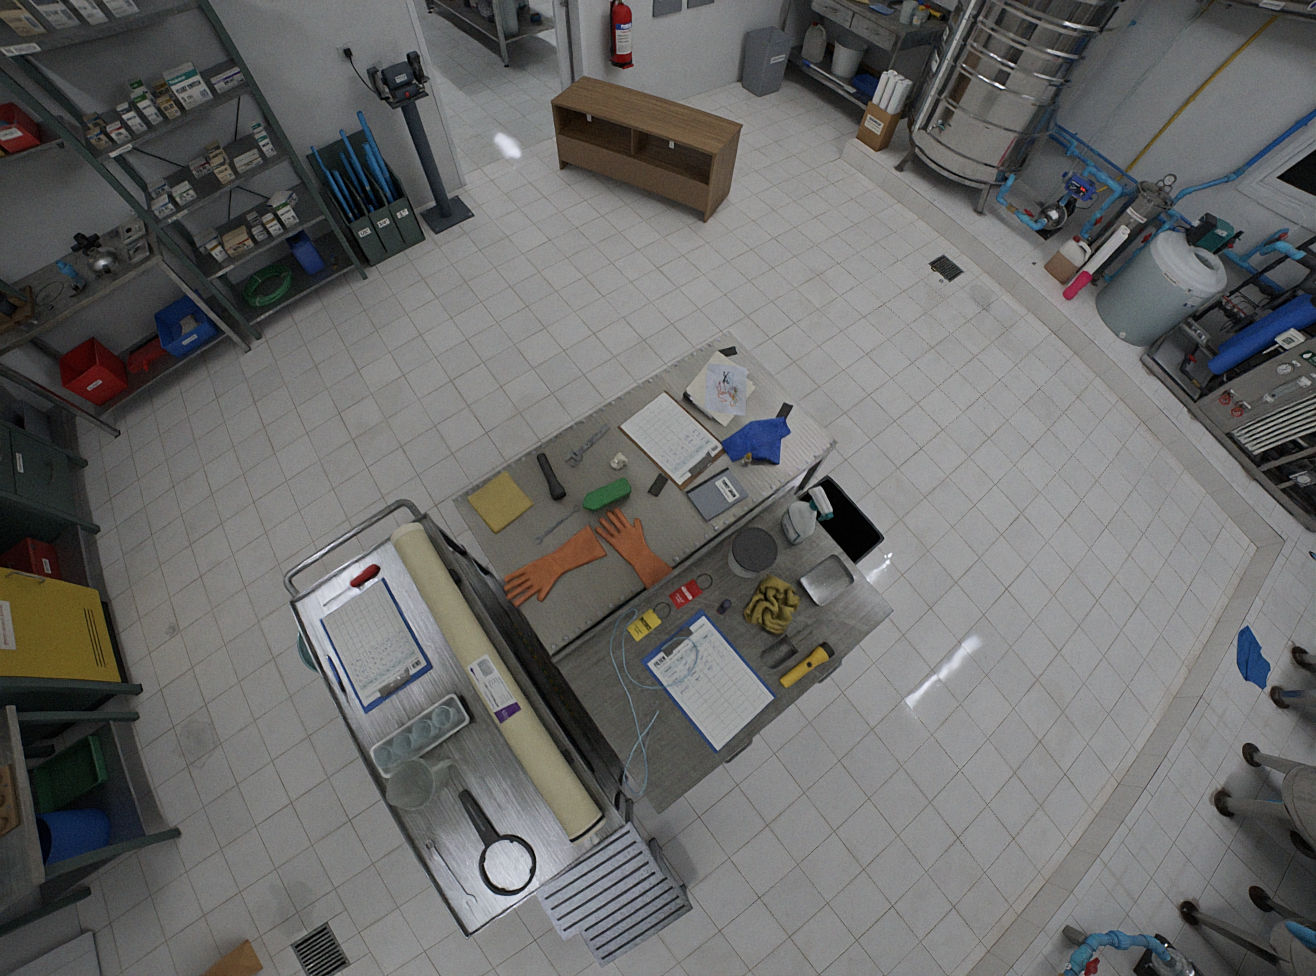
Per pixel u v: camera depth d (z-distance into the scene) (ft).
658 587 4.515
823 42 11.983
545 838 3.887
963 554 7.759
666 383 5.835
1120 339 9.060
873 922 5.787
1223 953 5.109
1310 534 7.444
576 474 5.380
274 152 7.015
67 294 6.353
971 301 9.869
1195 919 5.197
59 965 4.974
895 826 6.261
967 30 7.656
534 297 9.591
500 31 12.157
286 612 7.226
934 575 7.623
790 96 12.709
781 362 9.098
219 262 7.780
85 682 5.754
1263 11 6.300
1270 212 7.367
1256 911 5.279
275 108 7.315
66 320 7.430
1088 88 8.565
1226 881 5.399
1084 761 6.505
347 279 9.789
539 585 4.886
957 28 7.693
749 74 12.296
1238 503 7.832
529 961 5.600
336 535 7.713
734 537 4.904
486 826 3.877
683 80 11.945
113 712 6.094
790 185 11.088
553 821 3.939
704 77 12.216
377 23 7.230
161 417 8.517
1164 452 8.611
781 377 8.971
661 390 5.798
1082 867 5.625
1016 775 6.472
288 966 5.392
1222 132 7.329
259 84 6.874
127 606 7.143
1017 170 9.290
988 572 7.647
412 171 9.875
